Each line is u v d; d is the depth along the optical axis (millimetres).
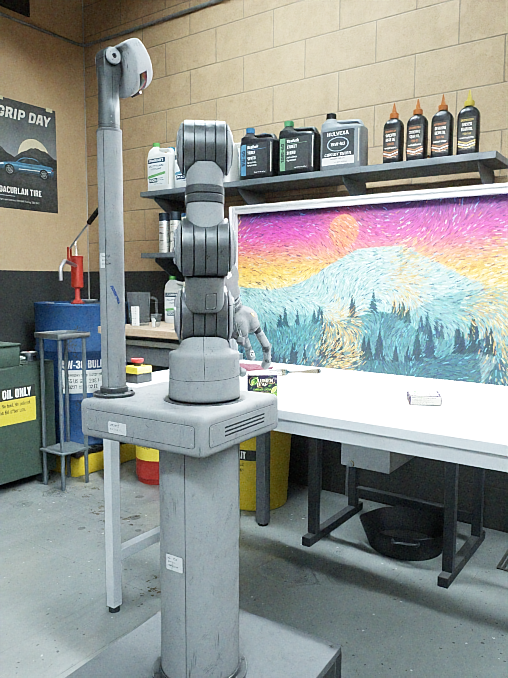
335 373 2202
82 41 4152
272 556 2505
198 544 1200
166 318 3586
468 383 1996
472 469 2820
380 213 2162
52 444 3433
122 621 2023
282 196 3314
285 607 2114
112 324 1267
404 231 2114
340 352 2300
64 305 3559
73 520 2872
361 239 2213
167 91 3745
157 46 3765
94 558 2481
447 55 2742
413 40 2827
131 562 2447
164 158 3418
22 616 2051
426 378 2096
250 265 2518
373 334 2214
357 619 2041
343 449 2529
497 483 2758
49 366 3385
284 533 2733
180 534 1205
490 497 2781
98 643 1900
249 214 2501
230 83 3460
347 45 3022
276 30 3255
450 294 2037
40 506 3048
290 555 2514
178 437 1119
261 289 2494
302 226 2356
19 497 3173
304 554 2524
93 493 3236
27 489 3294
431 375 2097
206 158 1083
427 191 2026
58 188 4063
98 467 3619
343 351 2292
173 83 3711
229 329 1221
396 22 2868
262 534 2722
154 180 3476
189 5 3591
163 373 2186
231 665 1266
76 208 4193
